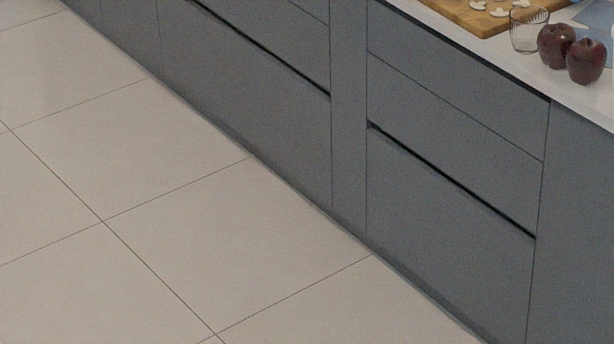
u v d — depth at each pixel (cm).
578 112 251.9
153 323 335.1
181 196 379.5
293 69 351.8
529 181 276.3
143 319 336.4
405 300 340.0
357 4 305.2
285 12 334.4
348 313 336.4
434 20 279.1
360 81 316.9
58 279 350.3
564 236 273.6
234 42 364.3
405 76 300.0
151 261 355.5
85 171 390.9
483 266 303.1
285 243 360.5
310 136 348.4
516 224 294.0
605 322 273.4
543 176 271.7
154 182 385.5
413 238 324.3
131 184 385.0
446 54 283.5
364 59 311.7
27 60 445.1
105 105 420.8
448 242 311.6
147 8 403.9
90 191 382.6
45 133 408.2
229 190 381.4
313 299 341.1
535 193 276.1
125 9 418.2
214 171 389.4
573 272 275.8
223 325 333.8
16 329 334.7
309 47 331.0
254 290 344.6
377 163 324.9
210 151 398.1
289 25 335.2
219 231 365.6
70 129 409.8
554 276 281.8
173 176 387.8
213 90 387.2
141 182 385.7
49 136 406.8
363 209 339.6
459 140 291.8
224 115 387.5
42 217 372.9
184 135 405.6
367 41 307.6
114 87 429.7
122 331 332.9
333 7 314.4
